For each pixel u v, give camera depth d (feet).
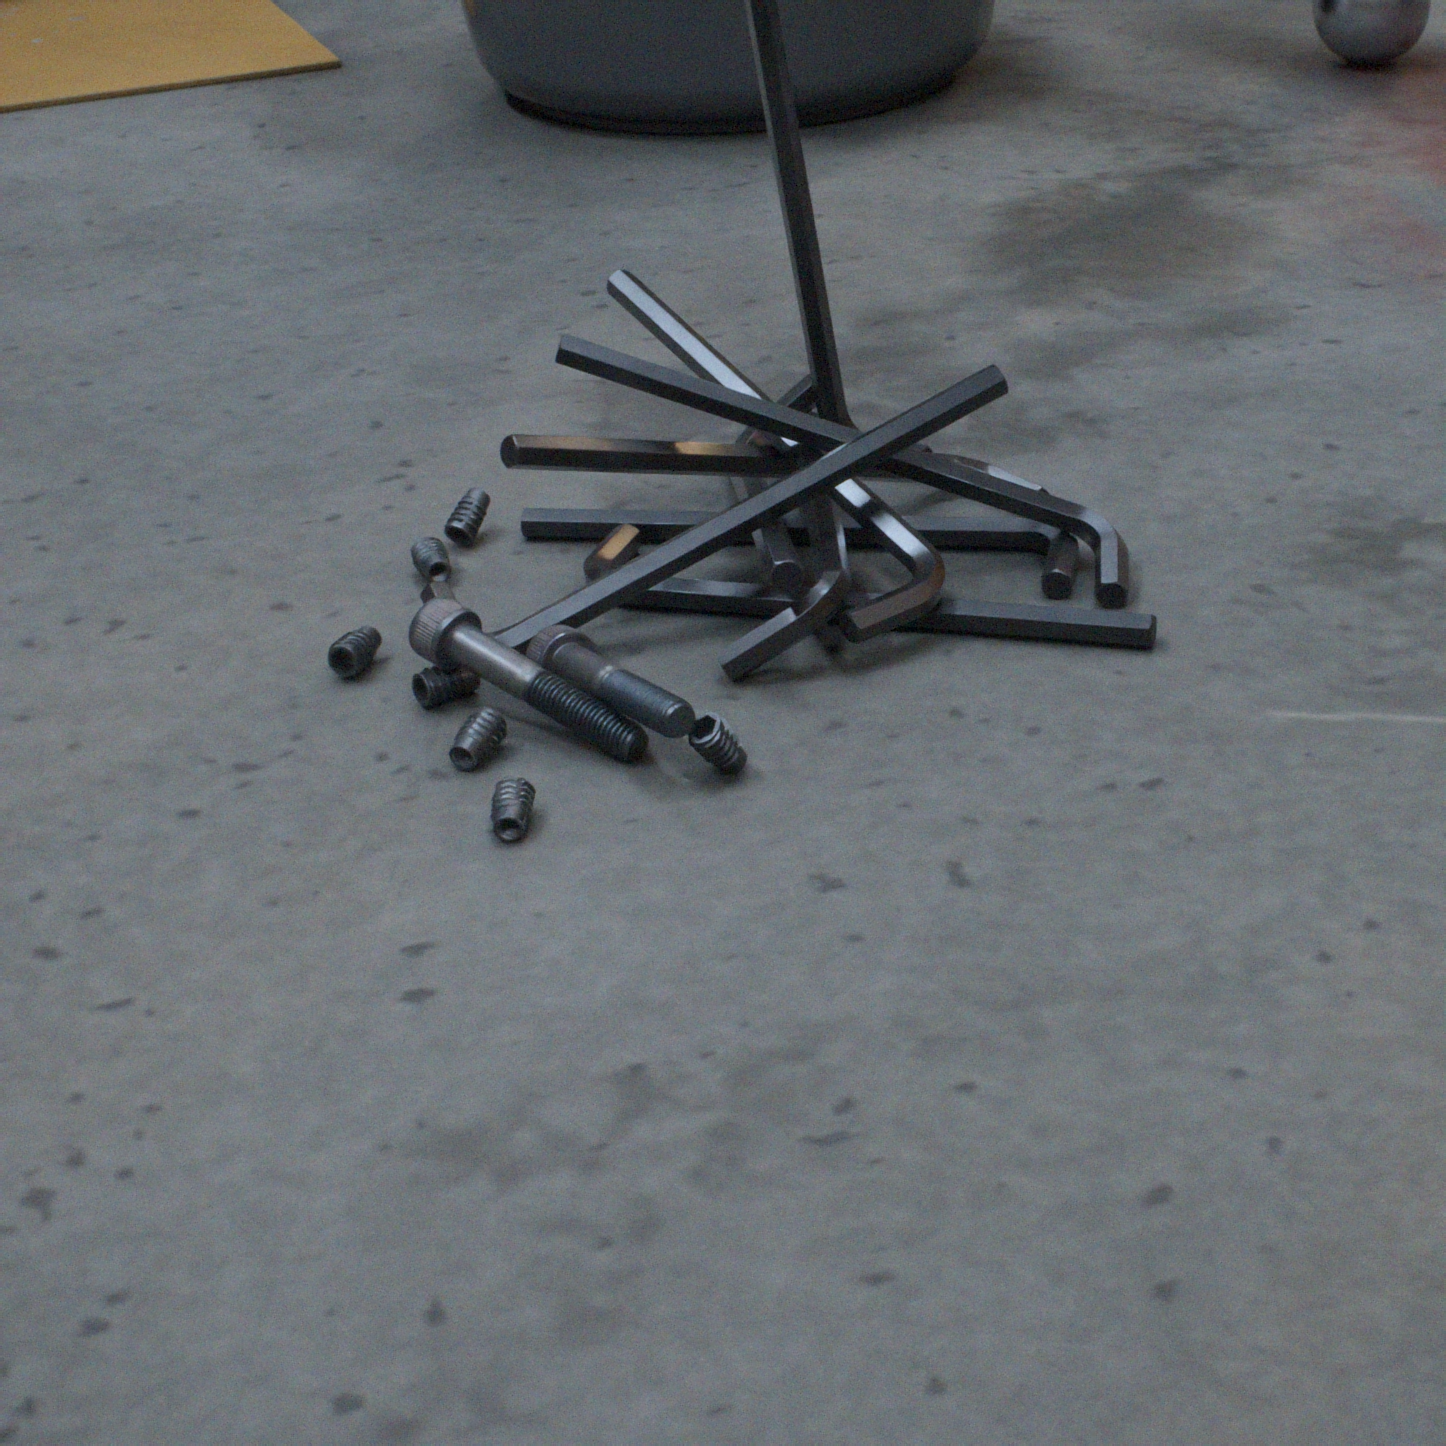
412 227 3.260
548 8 3.524
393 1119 1.532
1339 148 3.445
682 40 3.488
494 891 1.768
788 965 1.670
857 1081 1.550
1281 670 2.033
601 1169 1.481
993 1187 1.453
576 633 2.020
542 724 1.993
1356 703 1.977
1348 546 2.248
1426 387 2.602
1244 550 2.248
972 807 1.850
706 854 1.803
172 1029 1.628
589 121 3.674
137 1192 1.477
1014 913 1.718
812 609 2.028
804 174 2.355
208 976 1.682
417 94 3.918
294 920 1.742
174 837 1.852
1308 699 1.986
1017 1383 1.308
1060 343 2.765
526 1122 1.525
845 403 2.455
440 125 3.737
